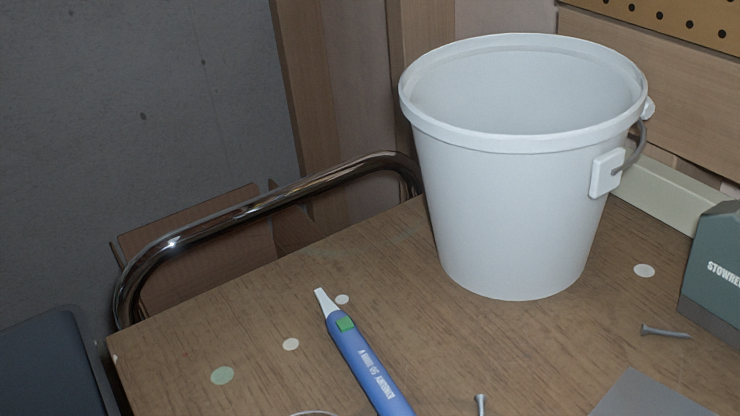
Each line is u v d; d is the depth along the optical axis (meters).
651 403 0.387
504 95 0.513
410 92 0.452
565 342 0.434
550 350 0.430
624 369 0.411
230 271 1.353
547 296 0.470
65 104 1.091
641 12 0.488
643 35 0.498
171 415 0.415
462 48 0.494
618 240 0.513
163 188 1.263
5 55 1.007
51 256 1.202
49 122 1.090
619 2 0.502
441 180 0.427
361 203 1.399
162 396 0.428
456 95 0.503
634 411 0.384
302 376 0.431
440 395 0.408
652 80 0.507
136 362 0.455
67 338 1.098
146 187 1.243
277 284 0.508
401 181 0.997
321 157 1.370
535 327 0.447
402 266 0.512
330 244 0.543
